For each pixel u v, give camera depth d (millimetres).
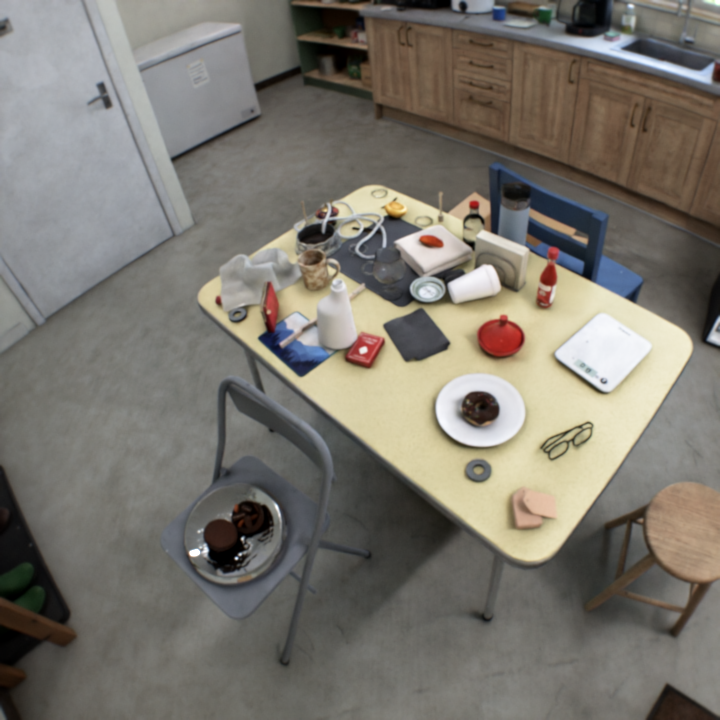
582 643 1410
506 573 1598
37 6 1854
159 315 2625
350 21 4158
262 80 4720
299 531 1309
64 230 2559
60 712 1363
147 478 1972
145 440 2099
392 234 1618
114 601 1633
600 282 1810
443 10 3046
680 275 2438
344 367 1278
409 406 1181
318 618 1562
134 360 2424
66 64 2107
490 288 1334
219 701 1395
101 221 2701
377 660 1456
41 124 2177
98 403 2263
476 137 3424
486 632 1478
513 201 1295
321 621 1554
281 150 3742
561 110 2751
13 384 2408
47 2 1875
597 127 2645
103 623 1578
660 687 1276
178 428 2126
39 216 2412
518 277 1360
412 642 1483
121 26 2189
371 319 1379
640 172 2618
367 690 1396
